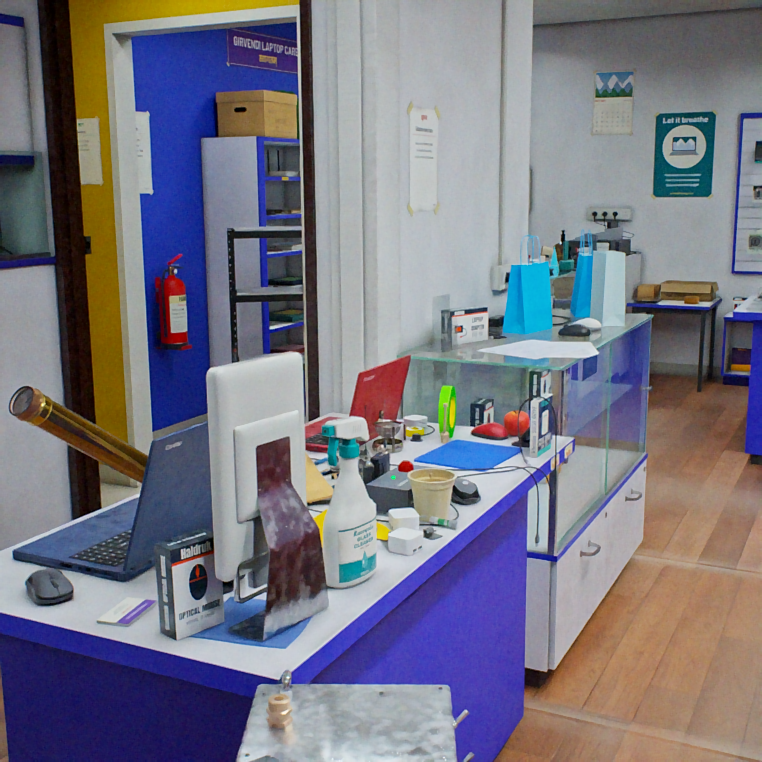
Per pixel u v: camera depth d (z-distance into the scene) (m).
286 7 4.053
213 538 1.442
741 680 2.939
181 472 1.657
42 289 3.216
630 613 3.402
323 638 1.424
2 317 3.078
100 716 1.594
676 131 7.276
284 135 5.920
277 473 1.448
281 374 1.449
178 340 5.489
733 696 2.848
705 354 7.466
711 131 7.171
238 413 1.384
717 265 7.316
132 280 4.711
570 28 7.479
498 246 3.617
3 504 3.141
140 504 1.584
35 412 2.560
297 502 1.469
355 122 2.672
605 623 3.327
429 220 3.048
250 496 1.406
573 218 7.722
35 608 1.534
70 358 3.299
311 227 2.804
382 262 2.755
